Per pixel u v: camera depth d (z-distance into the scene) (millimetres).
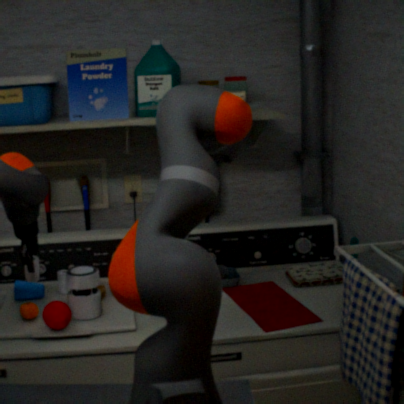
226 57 2450
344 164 2457
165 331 1330
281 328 1902
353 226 2401
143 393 1349
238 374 1895
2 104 2121
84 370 1823
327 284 2248
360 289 1586
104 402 1526
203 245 2405
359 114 2265
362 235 2314
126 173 2496
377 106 2099
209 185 1399
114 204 2516
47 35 2336
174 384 1314
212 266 1315
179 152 1416
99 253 2354
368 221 2248
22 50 2335
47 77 2107
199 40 2421
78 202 2479
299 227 2456
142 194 2523
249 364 1892
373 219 2201
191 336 1300
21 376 1800
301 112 2485
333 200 2613
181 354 1309
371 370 1536
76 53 2170
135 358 1381
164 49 2251
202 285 1280
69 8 2326
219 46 2437
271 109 2520
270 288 2238
